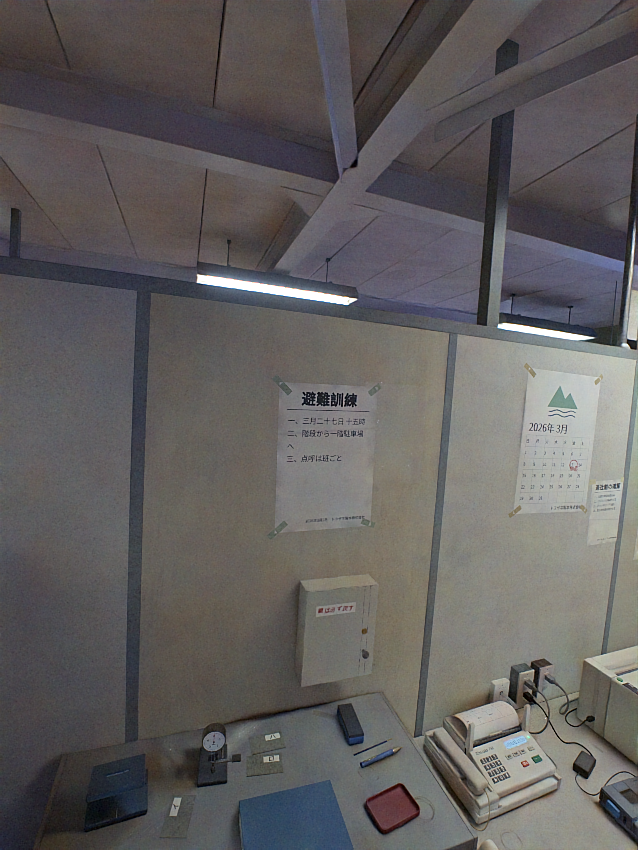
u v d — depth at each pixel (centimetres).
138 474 95.2
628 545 157.9
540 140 167.1
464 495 128.1
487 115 120.8
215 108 161.0
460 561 129.8
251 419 103.4
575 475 143.9
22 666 90.2
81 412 90.3
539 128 159.9
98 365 90.7
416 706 128.9
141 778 80.6
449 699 133.3
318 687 116.3
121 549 95.4
